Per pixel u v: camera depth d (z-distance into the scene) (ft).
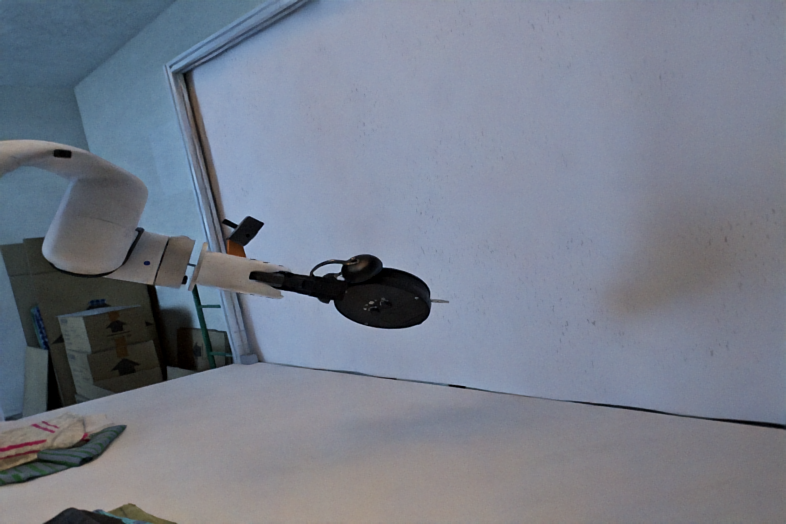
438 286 3.443
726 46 2.228
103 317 9.963
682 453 2.222
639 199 2.535
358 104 3.591
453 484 2.202
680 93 2.372
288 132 4.100
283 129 4.131
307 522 2.050
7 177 11.961
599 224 2.701
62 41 10.094
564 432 2.571
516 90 2.851
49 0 8.493
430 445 2.614
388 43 3.313
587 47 2.556
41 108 12.405
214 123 4.701
